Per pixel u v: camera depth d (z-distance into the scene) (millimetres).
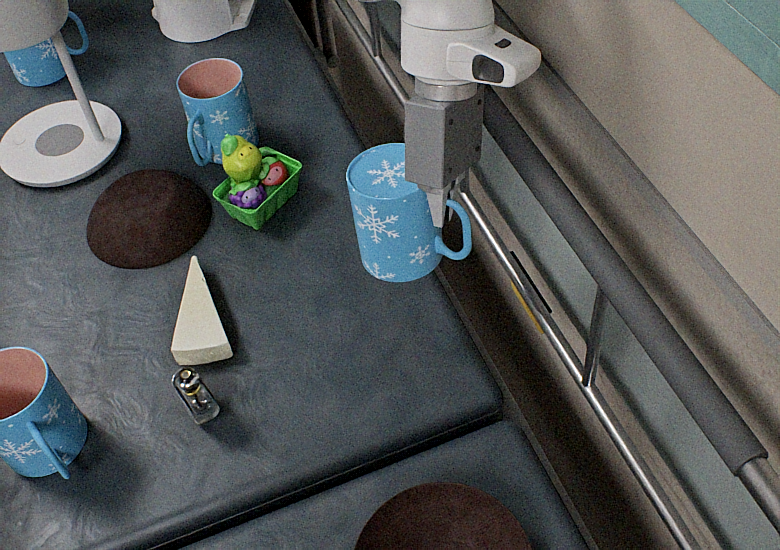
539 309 975
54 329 1101
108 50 1488
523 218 1141
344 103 1498
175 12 1457
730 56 661
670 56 739
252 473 954
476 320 1640
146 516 928
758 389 776
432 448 969
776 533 781
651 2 739
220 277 1140
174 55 1467
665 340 699
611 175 912
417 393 1007
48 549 911
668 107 768
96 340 1086
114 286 1141
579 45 889
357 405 1002
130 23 1537
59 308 1123
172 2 1445
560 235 1038
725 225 744
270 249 1167
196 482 951
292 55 1446
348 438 975
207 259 1162
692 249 799
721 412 654
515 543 850
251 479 949
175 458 972
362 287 1115
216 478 953
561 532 889
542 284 1226
